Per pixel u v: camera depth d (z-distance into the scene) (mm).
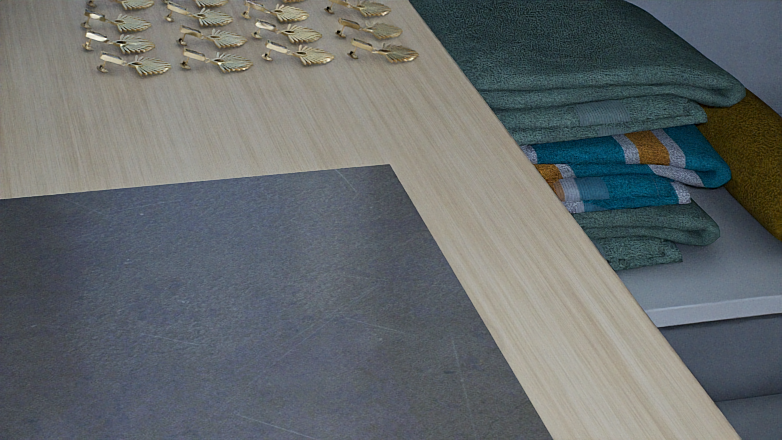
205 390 725
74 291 795
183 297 792
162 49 1065
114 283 802
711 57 1954
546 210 884
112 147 939
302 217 865
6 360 742
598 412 722
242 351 752
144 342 757
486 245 850
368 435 698
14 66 1036
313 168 922
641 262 1670
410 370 742
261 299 792
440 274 816
